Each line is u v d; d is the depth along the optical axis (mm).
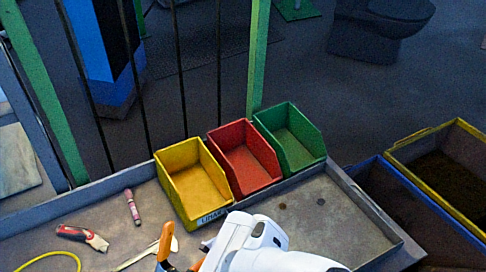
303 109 2874
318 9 3841
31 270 1082
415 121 2813
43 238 1143
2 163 1308
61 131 1082
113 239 1142
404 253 1141
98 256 1108
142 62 2872
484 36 3524
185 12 3745
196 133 2679
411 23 2907
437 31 3591
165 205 1223
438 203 1824
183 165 1303
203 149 1241
